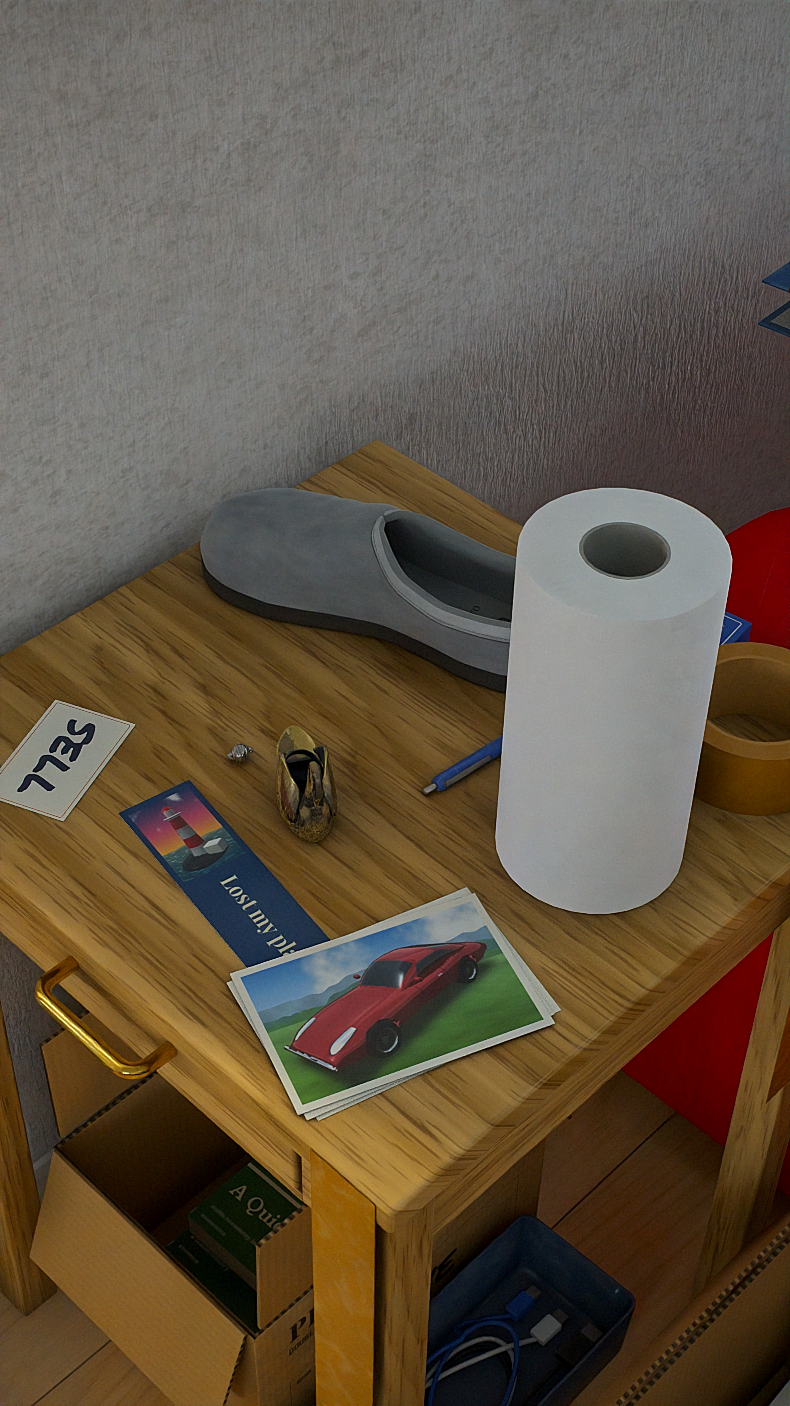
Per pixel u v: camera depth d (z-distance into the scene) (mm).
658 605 991
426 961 1108
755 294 1859
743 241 1793
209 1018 1080
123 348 1279
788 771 1175
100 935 1122
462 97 1401
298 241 1351
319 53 1274
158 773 1217
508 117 1451
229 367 1364
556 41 1447
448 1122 1033
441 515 1410
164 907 1138
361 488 1432
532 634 1024
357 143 1345
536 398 1671
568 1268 1661
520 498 1734
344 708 1262
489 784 1214
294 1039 1067
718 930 1136
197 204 1263
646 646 995
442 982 1097
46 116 1138
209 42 1201
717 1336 1421
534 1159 1664
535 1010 1085
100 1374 1634
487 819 1193
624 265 1667
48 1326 1665
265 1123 1051
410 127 1376
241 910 1136
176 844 1173
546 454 1729
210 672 1285
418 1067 1056
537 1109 1121
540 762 1073
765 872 1165
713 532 1035
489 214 1494
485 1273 1660
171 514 1398
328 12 1262
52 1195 1550
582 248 1608
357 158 1352
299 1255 1405
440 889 1151
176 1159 1695
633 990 1099
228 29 1207
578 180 1556
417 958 1109
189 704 1262
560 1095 1137
